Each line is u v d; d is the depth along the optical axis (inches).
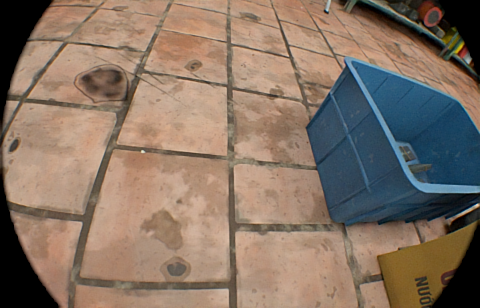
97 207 14.77
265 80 29.42
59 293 10.89
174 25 31.55
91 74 21.63
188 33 31.24
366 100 15.50
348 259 17.89
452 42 71.49
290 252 16.91
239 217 17.44
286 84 30.26
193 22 33.53
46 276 11.13
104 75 22.05
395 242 20.08
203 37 31.70
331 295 15.69
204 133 21.32
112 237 13.99
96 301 11.54
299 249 17.25
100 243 13.54
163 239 14.93
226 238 16.21
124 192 15.98
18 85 18.14
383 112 24.71
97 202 15.00
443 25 84.56
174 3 36.19
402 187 12.60
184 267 14.28
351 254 18.23
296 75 32.56
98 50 24.04
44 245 12.18
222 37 33.00
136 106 20.92
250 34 36.12
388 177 13.55
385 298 16.46
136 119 20.06
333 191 19.38
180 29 31.28
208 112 23.08
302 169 22.15
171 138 19.94
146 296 12.63
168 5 35.19
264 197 19.11
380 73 20.11
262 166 20.98
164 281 13.48
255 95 26.92
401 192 12.86
